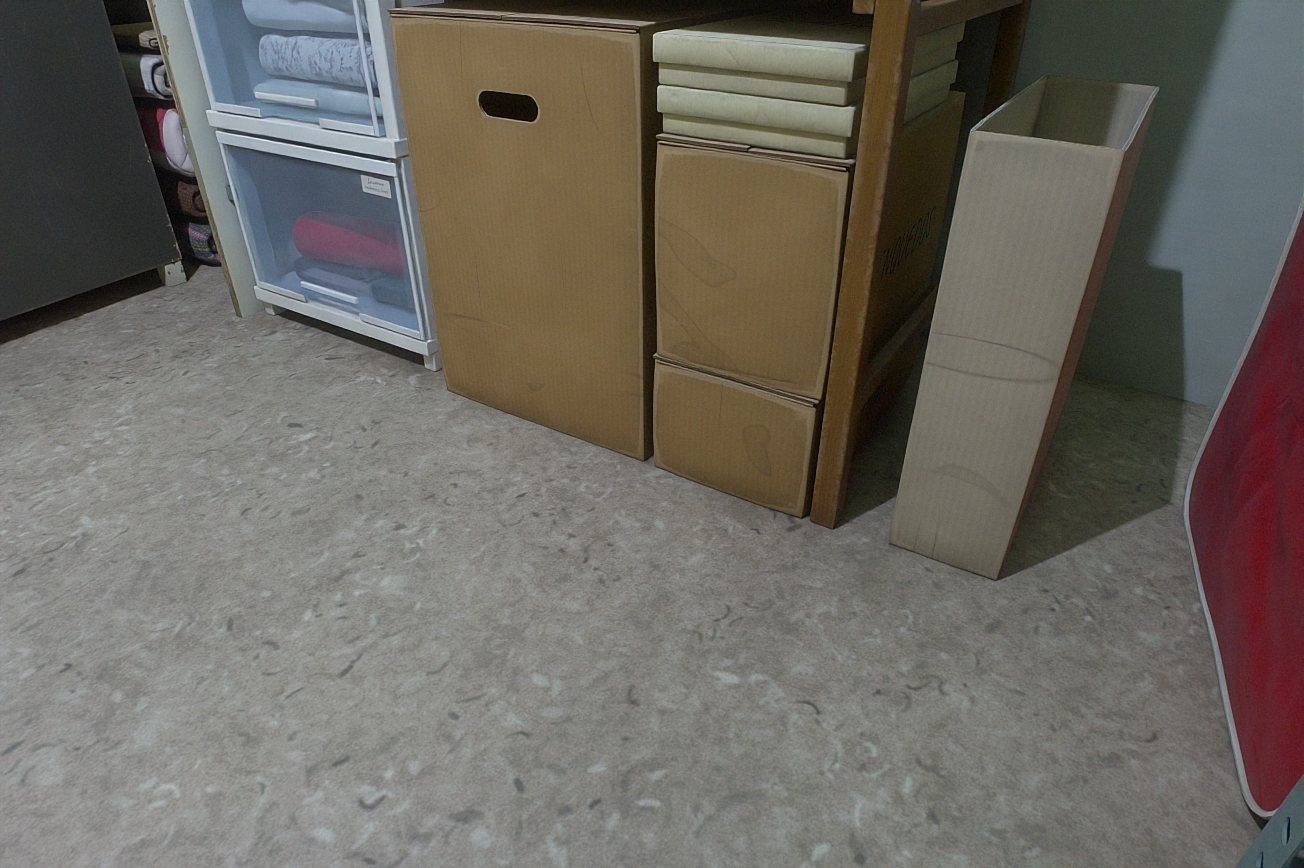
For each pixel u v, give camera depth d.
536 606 0.818
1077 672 0.745
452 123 0.936
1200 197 1.042
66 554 0.879
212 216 1.300
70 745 0.674
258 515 0.939
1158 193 1.066
